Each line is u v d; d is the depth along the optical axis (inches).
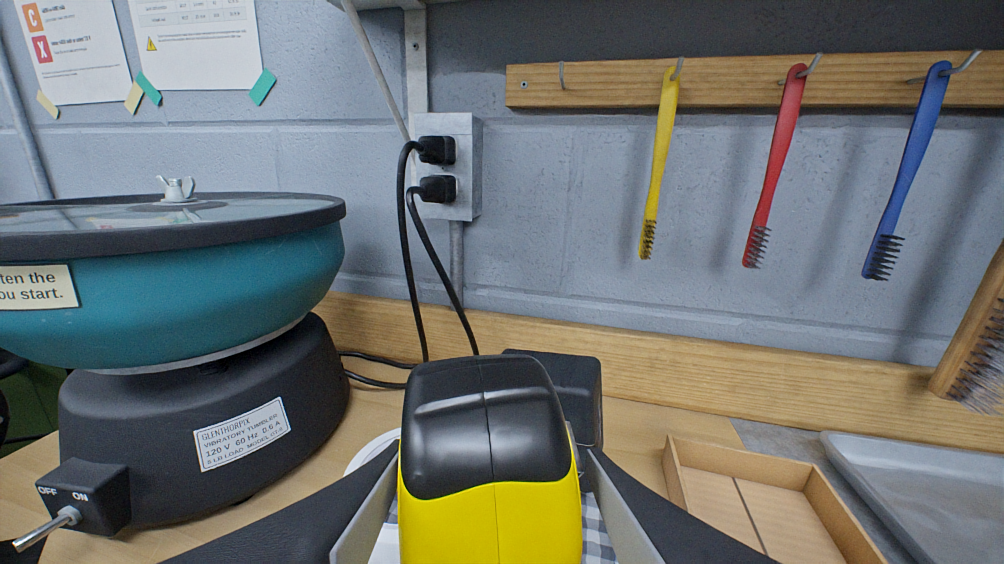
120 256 7.26
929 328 13.05
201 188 20.10
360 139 16.74
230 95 17.84
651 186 12.42
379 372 17.84
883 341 13.60
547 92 13.32
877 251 11.21
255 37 16.50
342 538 2.50
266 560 2.19
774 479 11.59
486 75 14.49
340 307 18.89
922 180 11.86
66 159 22.34
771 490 11.54
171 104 18.94
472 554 3.15
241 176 19.13
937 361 13.29
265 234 8.87
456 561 3.12
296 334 13.27
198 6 16.79
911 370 12.96
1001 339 10.66
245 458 10.32
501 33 13.90
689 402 15.44
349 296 18.77
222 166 19.27
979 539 10.00
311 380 12.28
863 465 12.63
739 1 11.78
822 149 12.34
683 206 14.03
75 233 6.65
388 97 12.84
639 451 13.26
